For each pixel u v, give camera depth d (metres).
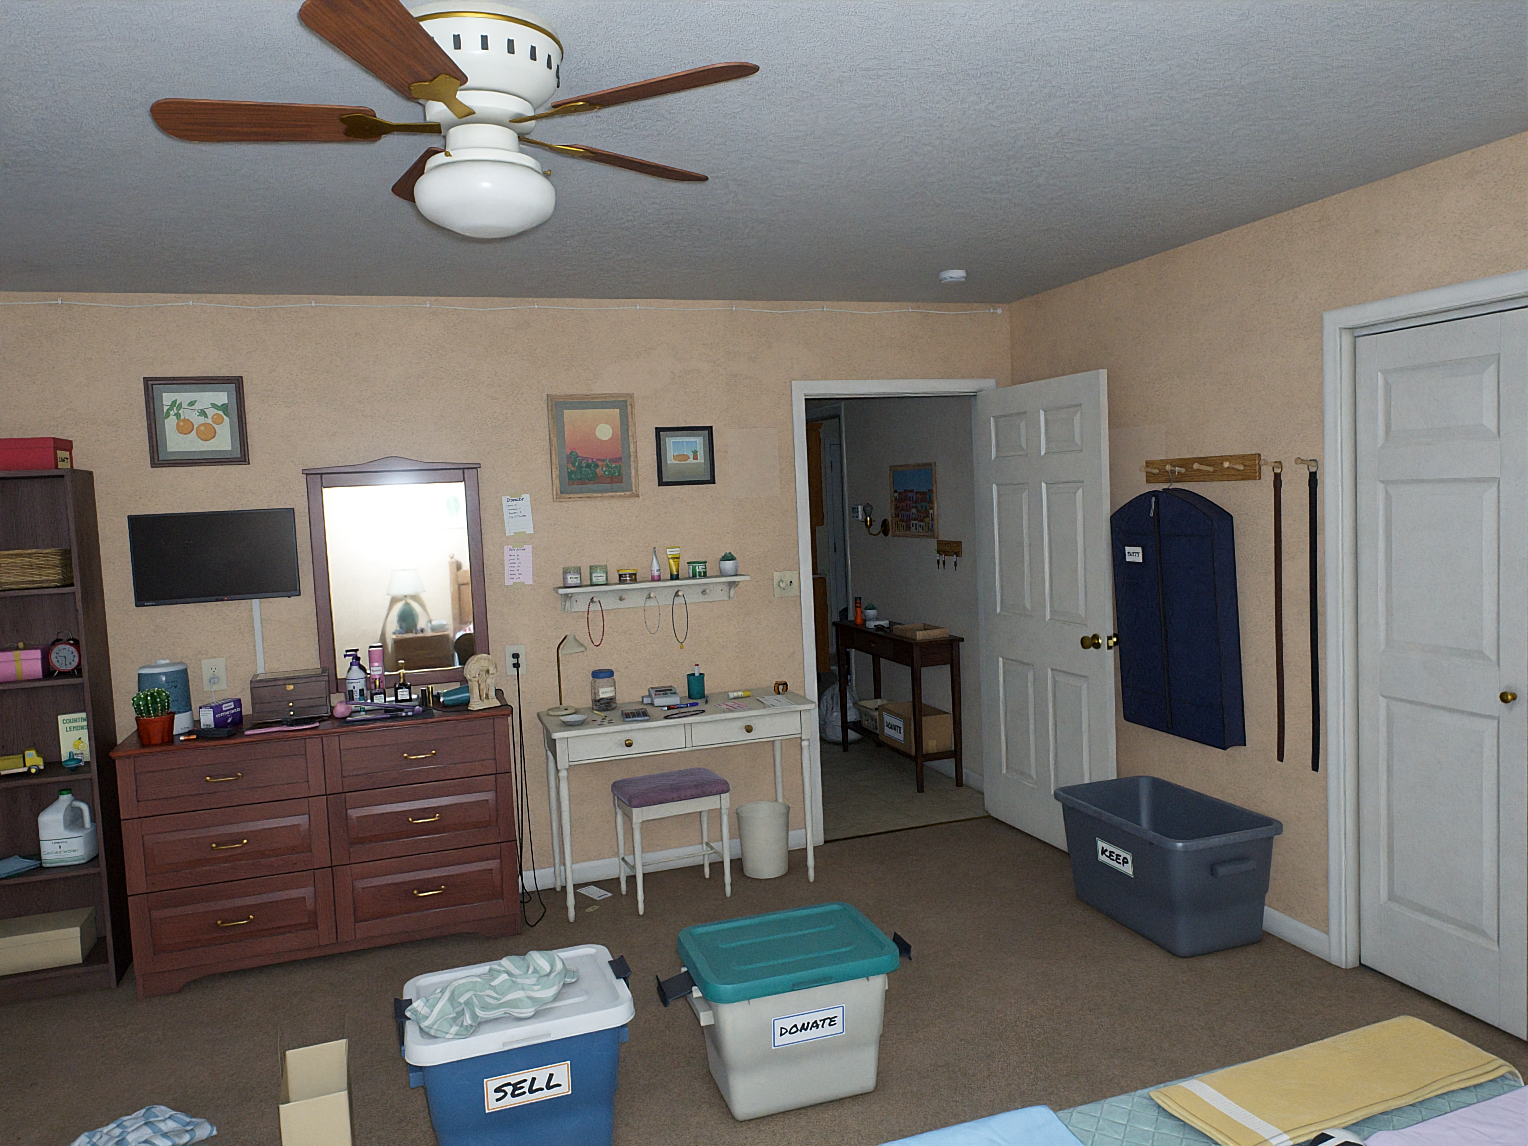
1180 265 4.002
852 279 4.338
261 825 3.751
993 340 5.098
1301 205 3.453
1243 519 3.788
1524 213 2.790
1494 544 2.983
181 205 2.876
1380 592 3.335
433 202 1.861
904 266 4.127
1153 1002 3.326
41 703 3.910
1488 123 2.693
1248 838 3.585
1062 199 3.239
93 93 2.097
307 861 3.800
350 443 4.222
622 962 2.827
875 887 4.384
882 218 3.368
